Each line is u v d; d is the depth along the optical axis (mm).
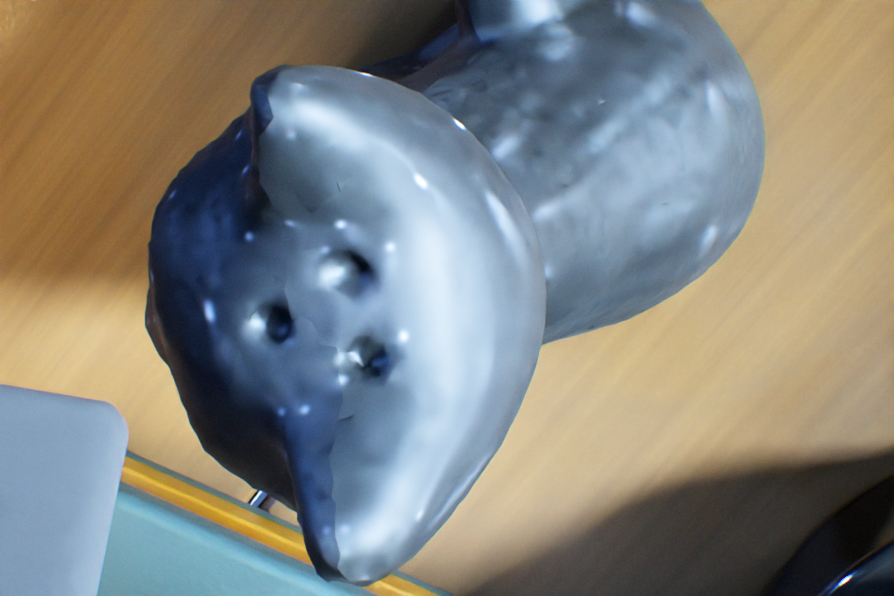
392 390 179
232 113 289
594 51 239
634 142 235
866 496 281
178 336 186
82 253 298
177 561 287
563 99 233
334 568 175
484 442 183
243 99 289
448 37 274
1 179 298
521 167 221
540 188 220
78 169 295
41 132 295
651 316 284
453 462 180
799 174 277
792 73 274
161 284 188
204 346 184
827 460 284
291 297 180
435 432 179
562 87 234
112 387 301
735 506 287
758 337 282
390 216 178
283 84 172
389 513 176
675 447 287
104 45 291
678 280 253
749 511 287
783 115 276
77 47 292
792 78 274
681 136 241
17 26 293
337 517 175
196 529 286
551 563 294
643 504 290
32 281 300
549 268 222
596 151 230
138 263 296
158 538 287
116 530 288
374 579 178
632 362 286
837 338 280
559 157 226
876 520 272
